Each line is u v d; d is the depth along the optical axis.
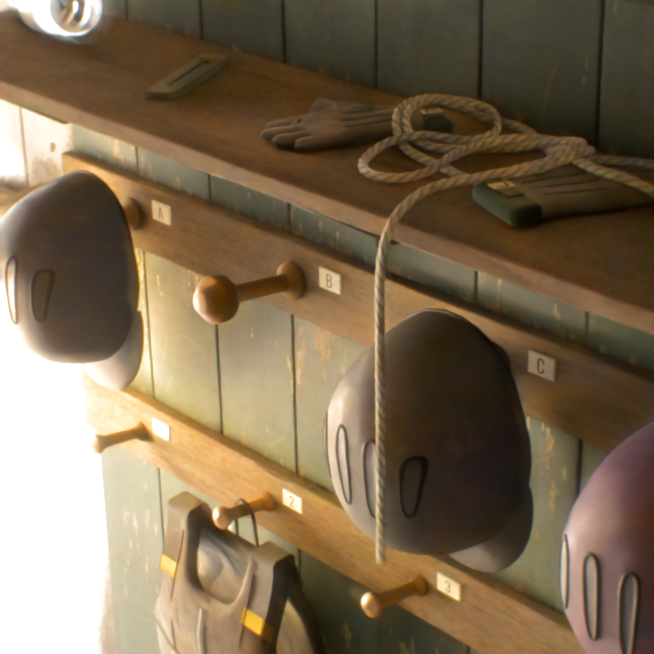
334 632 2.026
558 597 1.705
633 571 1.313
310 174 1.443
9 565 2.694
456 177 1.350
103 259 1.925
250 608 1.936
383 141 1.475
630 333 1.525
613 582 1.330
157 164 2.008
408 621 1.906
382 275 1.344
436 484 1.514
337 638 2.025
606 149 1.481
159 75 1.740
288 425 1.968
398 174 1.413
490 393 1.526
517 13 1.511
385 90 1.670
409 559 1.839
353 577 1.928
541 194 1.333
